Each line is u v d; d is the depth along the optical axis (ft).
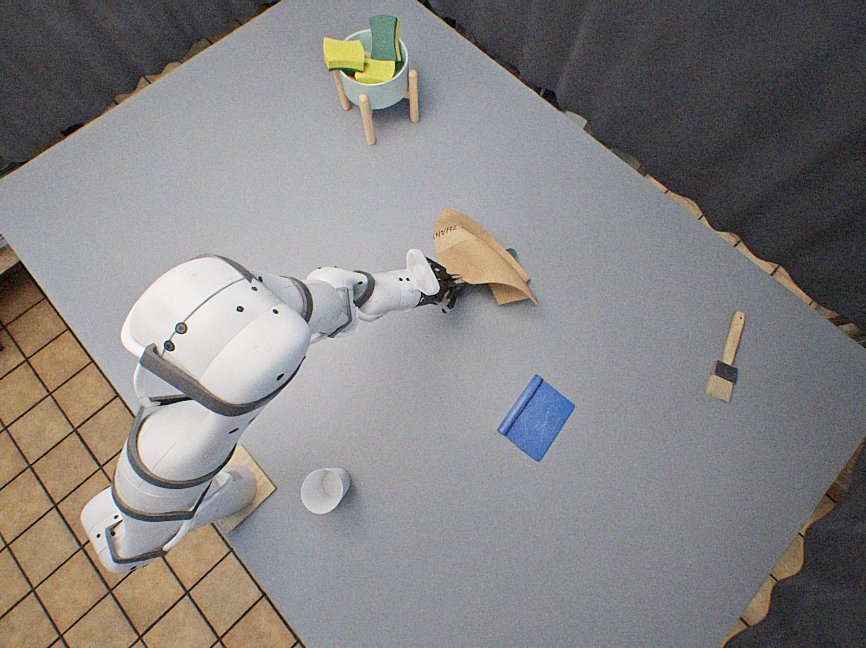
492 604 2.468
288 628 4.566
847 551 2.308
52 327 5.544
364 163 3.367
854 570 2.246
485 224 3.211
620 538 2.576
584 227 3.209
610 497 2.644
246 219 3.212
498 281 2.572
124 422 5.190
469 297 3.035
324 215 3.226
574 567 2.528
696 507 2.630
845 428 2.778
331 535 2.571
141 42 3.359
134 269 3.084
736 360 2.909
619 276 3.090
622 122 3.202
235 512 2.576
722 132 2.691
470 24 3.715
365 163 3.367
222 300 0.864
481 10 3.484
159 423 1.172
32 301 5.649
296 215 3.224
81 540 4.802
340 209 3.242
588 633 2.428
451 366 2.885
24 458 5.062
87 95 3.334
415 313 2.996
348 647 2.401
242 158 3.374
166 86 3.585
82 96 3.304
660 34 2.547
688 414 2.799
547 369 2.883
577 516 2.611
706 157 2.891
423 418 2.781
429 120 3.496
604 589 2.494
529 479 2.673
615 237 3.185
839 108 2.174
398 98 3.099
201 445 1.035
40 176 3.314
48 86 3.123
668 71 2.693
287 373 0.946
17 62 2.906
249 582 4.687
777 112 2.415
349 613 2.450
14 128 3.212
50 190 3.277
